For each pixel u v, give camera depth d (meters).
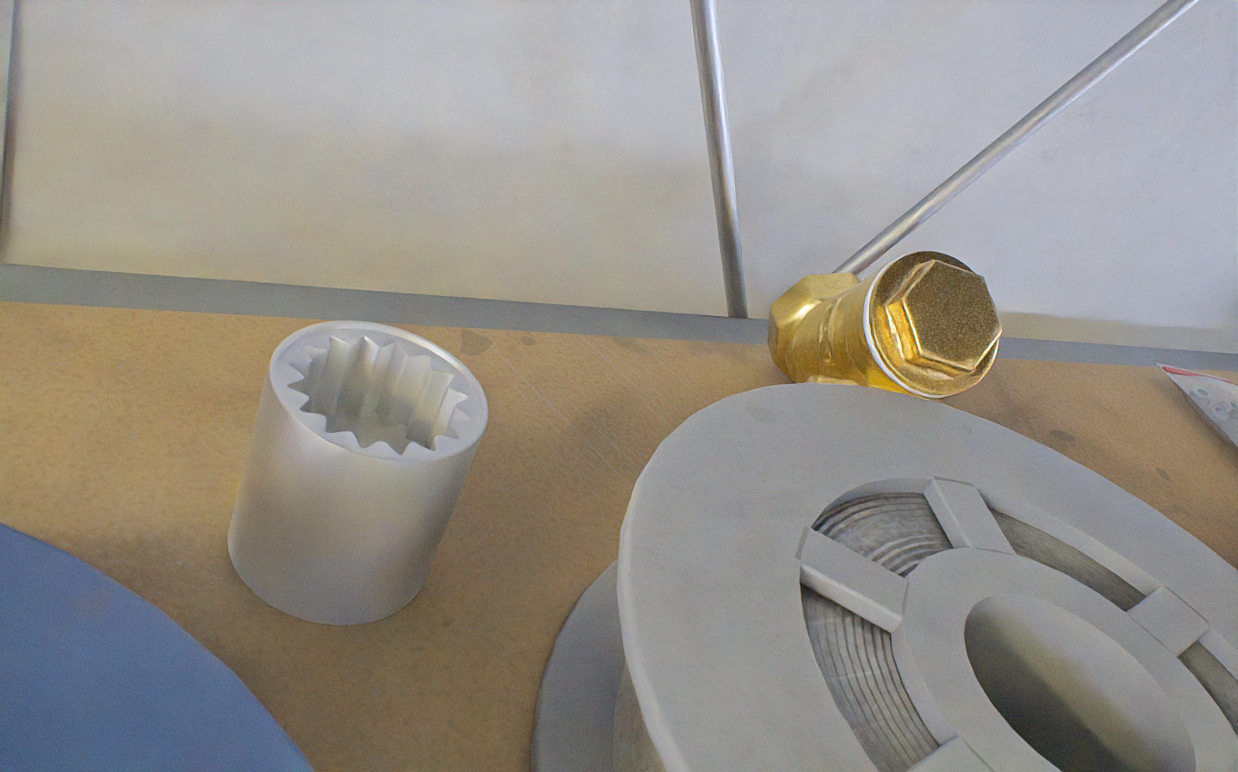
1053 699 0.257
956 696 0.210
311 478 0.215
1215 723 0.234
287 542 0.226
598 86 0.370
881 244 0.428
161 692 0.149
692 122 0.396
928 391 0.319
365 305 0.341
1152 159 0.522
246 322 0.309
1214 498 0.456
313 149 0.342
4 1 0.278
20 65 0.292
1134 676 0.242
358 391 0.250
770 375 0.398
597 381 0.352
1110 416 0.482
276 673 0.223
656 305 0.450
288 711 0.218
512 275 0.409
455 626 0.251
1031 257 0.534
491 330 0.353
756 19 0.378
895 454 0.274
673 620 0.197
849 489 0.253
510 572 0.271
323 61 0.325
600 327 0.384
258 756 0.147
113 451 0.254
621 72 0.370
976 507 0.268
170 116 0.317
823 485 0.250
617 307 0.442
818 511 0.241
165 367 0.283
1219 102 0.514
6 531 0.160
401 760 0.218
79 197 0.322
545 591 0.270
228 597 0.234
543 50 0.352
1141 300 0.602
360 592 0.234
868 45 0.405
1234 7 0.474
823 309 0.356
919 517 0.265
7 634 0.148
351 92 0.335
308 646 0.232
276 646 0.229
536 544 0.282
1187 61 0.485
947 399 0.436
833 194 0.450
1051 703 0.258
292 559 0.227
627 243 0.421
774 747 0.183
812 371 0.357
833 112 0.420
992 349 0.328
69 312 0.285
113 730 0.143
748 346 0.409
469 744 0.227
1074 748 0.255
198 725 0.147
